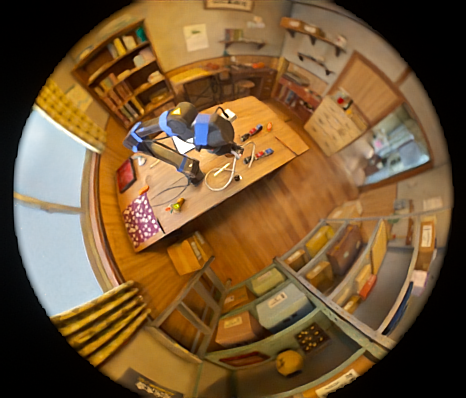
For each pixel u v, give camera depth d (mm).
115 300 165
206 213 1270
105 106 444
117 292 197
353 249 579
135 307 242
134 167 614
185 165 438
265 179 1356
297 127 1560
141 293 352
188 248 827
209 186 578
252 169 608
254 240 1215
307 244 1062
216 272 1134
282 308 472
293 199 1310
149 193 577
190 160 452
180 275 799
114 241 400
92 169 372
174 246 826
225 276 1125
